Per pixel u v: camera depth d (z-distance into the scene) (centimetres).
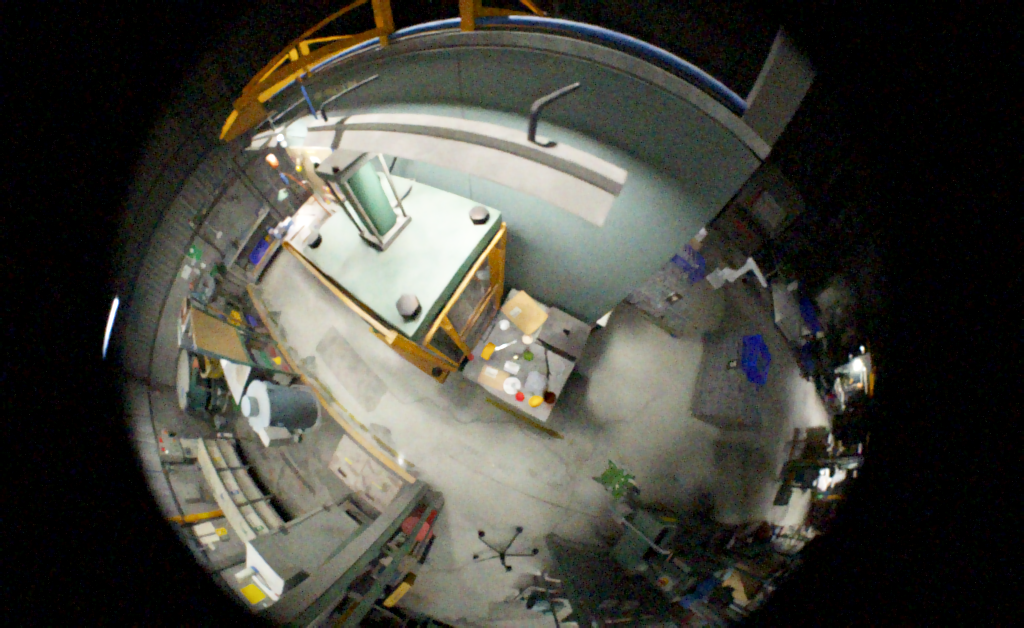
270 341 208.0
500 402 214.5
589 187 35.4
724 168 32.7
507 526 161.7
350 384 213.7
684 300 226.9
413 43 37.5
